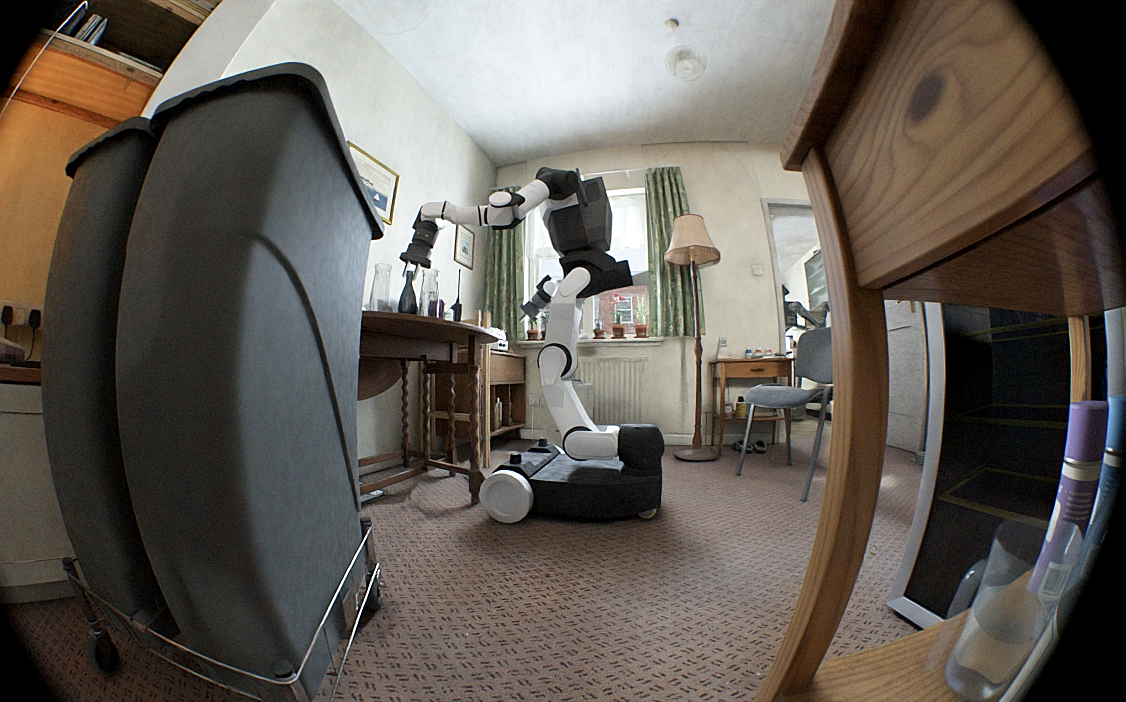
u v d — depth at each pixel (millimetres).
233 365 232
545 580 789
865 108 86
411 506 1273
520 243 2880
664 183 2485
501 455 2283
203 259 208
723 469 1739
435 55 1679
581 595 714
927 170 61
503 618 620
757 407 2330
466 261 2706
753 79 1643
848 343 145
